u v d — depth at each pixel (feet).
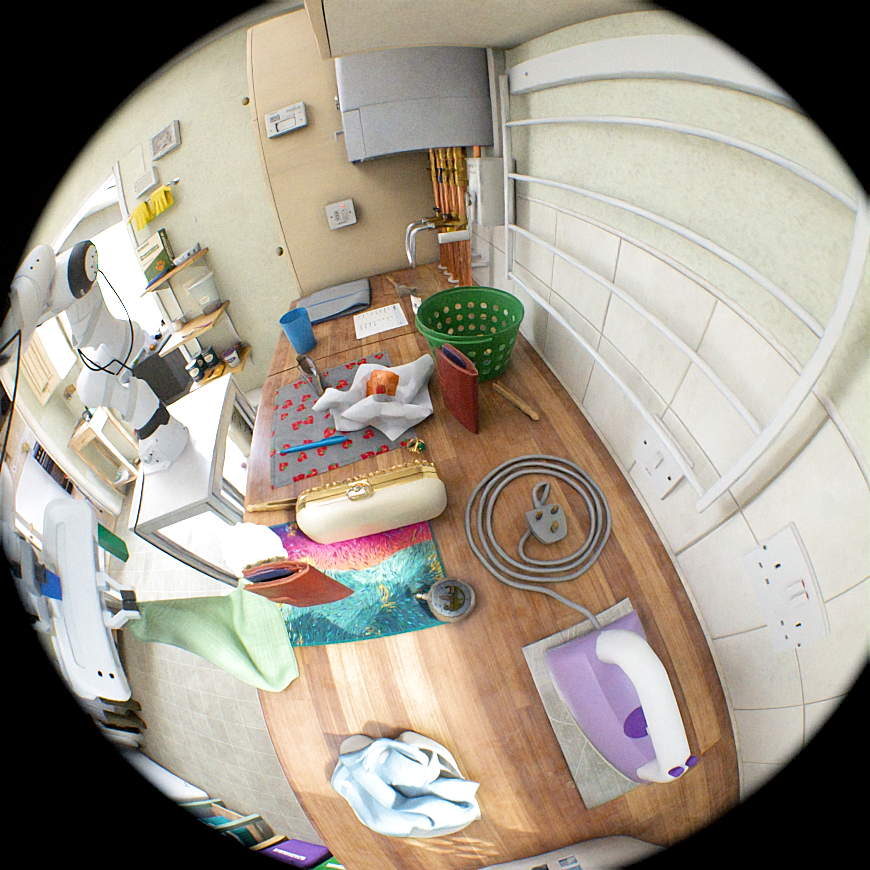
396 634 1.023
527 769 0.595
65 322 1.706
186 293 3.307
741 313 0.565
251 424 3.055
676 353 0.906
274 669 0.869
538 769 0.588
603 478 1.417
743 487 0.696
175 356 6.843
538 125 0.982
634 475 1.354
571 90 0.637
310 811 0.341
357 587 1.153
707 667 0.715
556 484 1.423
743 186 0.341
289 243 2.538
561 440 1.582
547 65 0.553
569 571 1.153
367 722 0.764
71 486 4.691
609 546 1.198
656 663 0.513
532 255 1.686
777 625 0.431
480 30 0.436
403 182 2.442
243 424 5.123
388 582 1.168
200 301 3.278
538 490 1.411
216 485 1.866
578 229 1.175
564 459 1.482
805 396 0.359
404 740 0.670
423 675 0.915
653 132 0.494
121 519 4.267
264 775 1.461
